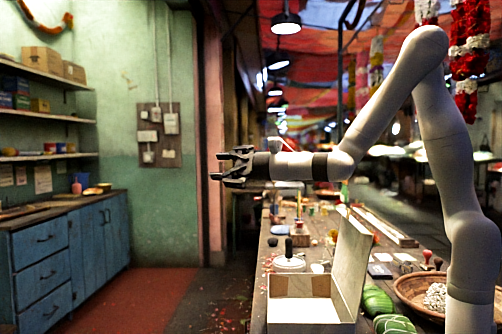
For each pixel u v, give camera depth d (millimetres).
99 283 2740
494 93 7850
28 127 2632
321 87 8084
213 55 3188
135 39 3210
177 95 3235
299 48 5203
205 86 3216
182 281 3034
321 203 2602
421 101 783
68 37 3173
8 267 1821
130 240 3377
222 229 3321
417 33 718
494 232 708
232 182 859
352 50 5163
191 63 3204
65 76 2777
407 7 3619
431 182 6920
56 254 2195
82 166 3337
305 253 1524
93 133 3304
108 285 2973
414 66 722
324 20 3838
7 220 1943
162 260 3379
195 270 3294
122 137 3294
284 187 2959
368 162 10585
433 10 1491
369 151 10506
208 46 3183
